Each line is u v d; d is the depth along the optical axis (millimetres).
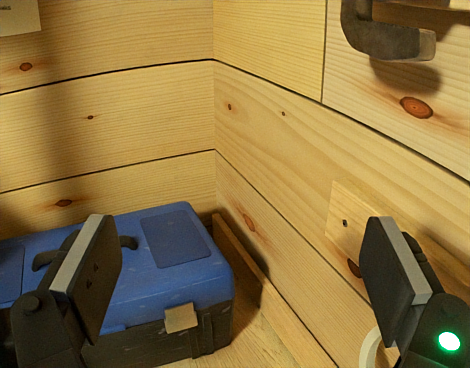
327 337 465
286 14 402
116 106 613
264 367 519
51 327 65
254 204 611
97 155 637
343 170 374
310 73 390
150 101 637
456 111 227
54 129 578
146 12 557
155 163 697
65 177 626
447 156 245
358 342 397
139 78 608
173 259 484
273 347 556
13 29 466
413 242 100
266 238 593
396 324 81
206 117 700
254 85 522
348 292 403
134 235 532
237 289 680
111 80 587
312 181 434
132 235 532
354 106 336
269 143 517
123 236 499
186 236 530
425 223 279
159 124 665
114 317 423
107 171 660
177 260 482
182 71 637
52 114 565
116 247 112
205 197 783
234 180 674
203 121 701
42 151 584
